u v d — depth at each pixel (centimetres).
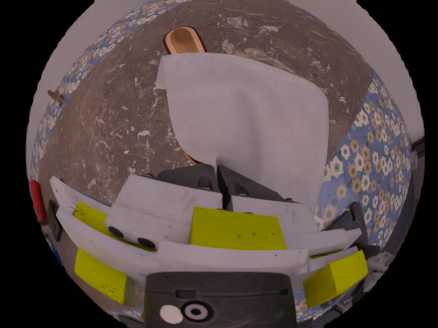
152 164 21.4
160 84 20.3
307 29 26.7
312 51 25.1
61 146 22.4
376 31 12.9
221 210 5.4
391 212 18.8
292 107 20.1
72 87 25.7
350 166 21.2
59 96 23.1
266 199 8.6
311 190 18.8
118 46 26.7
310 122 19.5
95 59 26.9
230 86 20.0
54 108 25.1
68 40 16.7
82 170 21.4
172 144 21.9
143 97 23.4
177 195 6.9
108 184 20.9
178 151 21.7
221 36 25.6
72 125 23.1
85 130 22.8
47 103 25.5
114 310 14.0
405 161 20.8
